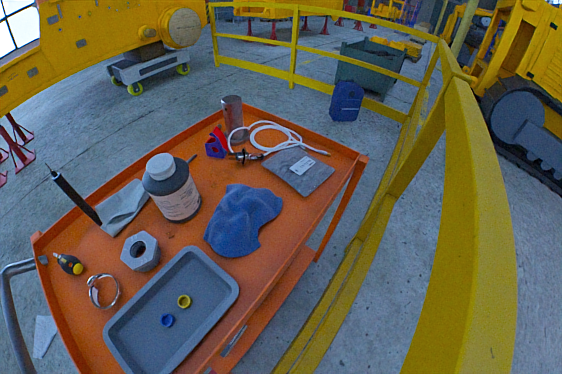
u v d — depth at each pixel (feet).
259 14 12.963
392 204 2.371
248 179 1.535
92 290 0.829
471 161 0.557
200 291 0.971
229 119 1.628
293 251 1.075
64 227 1.097
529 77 5.339
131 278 0.975
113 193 1.365
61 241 1.039
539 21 3.751
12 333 0.421
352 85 6.330
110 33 5.862
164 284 0.956
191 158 1.622
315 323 2.507
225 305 0.866
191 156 1.679
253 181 1.524
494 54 6.006
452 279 0.372
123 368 0.598
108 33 5.797
